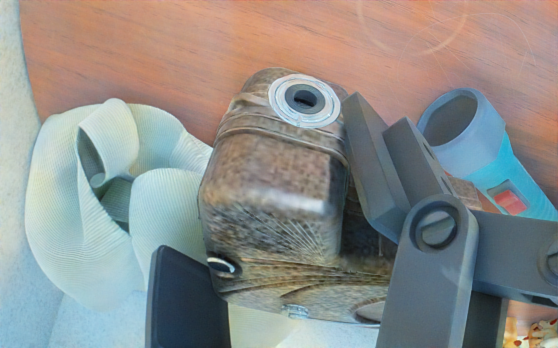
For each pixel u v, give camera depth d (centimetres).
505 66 23.8
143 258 17.1
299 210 6.4
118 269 17.3
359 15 20.3
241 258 7.6
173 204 21.0
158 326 6.8
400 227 6.4
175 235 21.0
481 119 21.0
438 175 7.6
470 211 6.2
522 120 27.0
